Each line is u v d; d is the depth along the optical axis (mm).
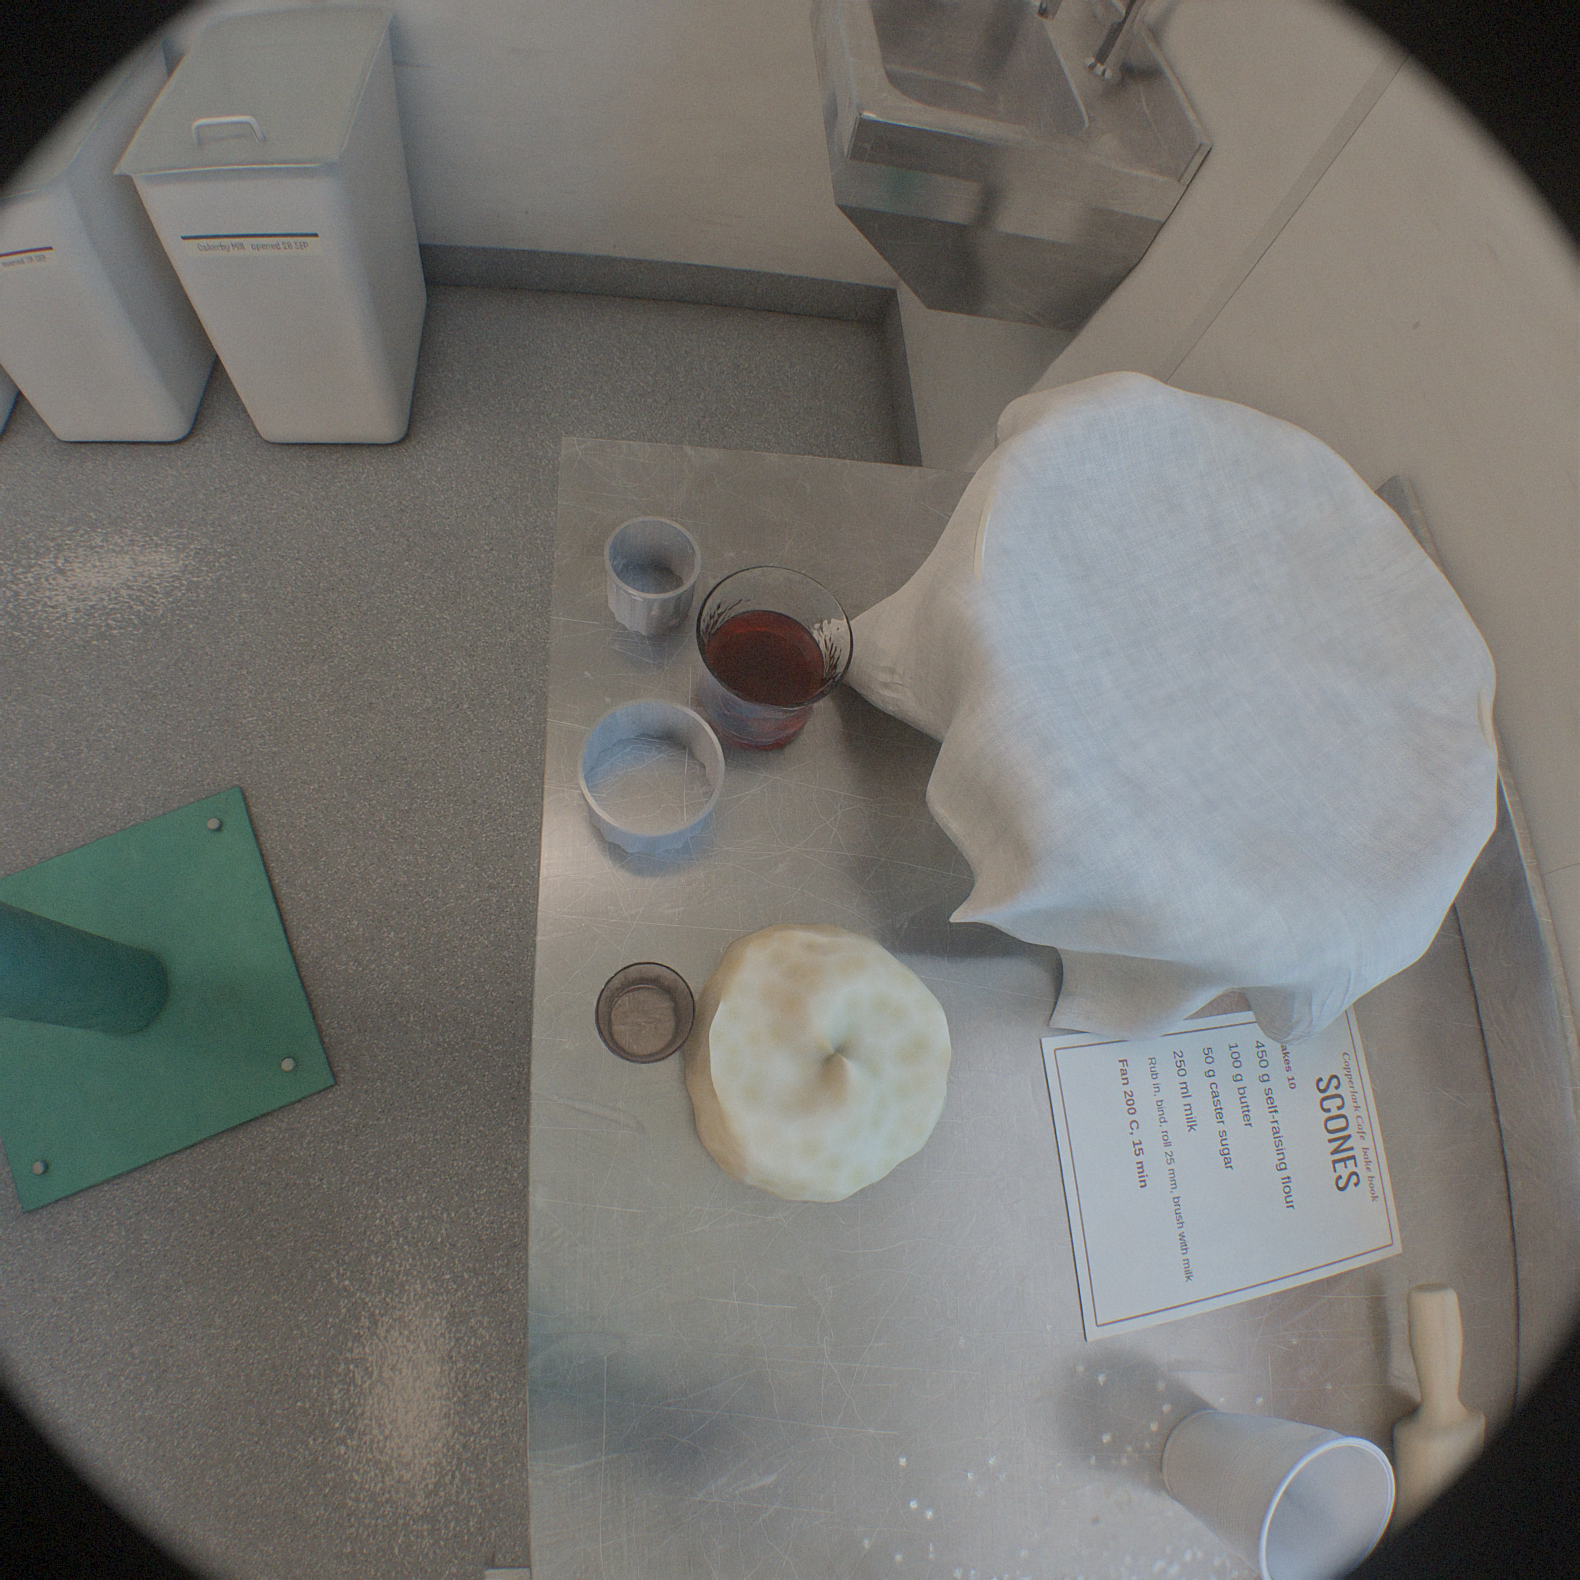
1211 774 371
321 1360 1044
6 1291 980
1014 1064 436
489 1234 1138
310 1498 979
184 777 1267
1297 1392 401
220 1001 1162
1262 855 347
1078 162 777
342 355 1301
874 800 472
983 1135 421
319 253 1113
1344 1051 470
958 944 453
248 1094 1129
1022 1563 355
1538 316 448
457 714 1380
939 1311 390
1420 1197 449
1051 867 333
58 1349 971
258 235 1070
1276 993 355
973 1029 439
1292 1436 330
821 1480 356
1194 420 416
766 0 1197
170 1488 941
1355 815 373
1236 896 328
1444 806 371
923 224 853
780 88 1340
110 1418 956
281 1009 1175
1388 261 567
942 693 392
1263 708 396
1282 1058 462
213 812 1247
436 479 1521
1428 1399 382
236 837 1242
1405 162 533
